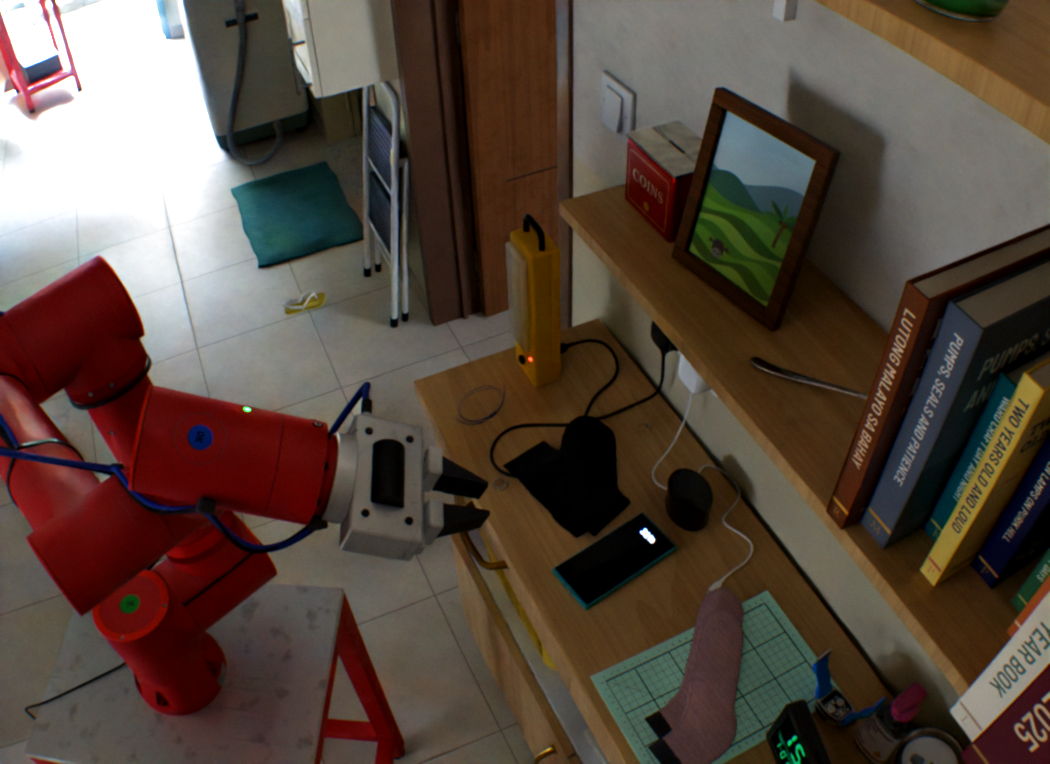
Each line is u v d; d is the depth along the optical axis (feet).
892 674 3.297
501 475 4.211
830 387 2.536
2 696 6.160
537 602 3.703
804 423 2.491
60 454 2.309
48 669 6.372
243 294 9.799
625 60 3.785
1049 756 1.446
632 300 4.579
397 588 7.021
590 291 5.071
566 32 4.164
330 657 4.118
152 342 9.256
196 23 10.595
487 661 6.223
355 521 2.018
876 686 3.323
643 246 3.112
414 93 7.410
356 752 5.984
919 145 2.347
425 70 7.308
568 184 4.787
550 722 4.779
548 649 4.061
